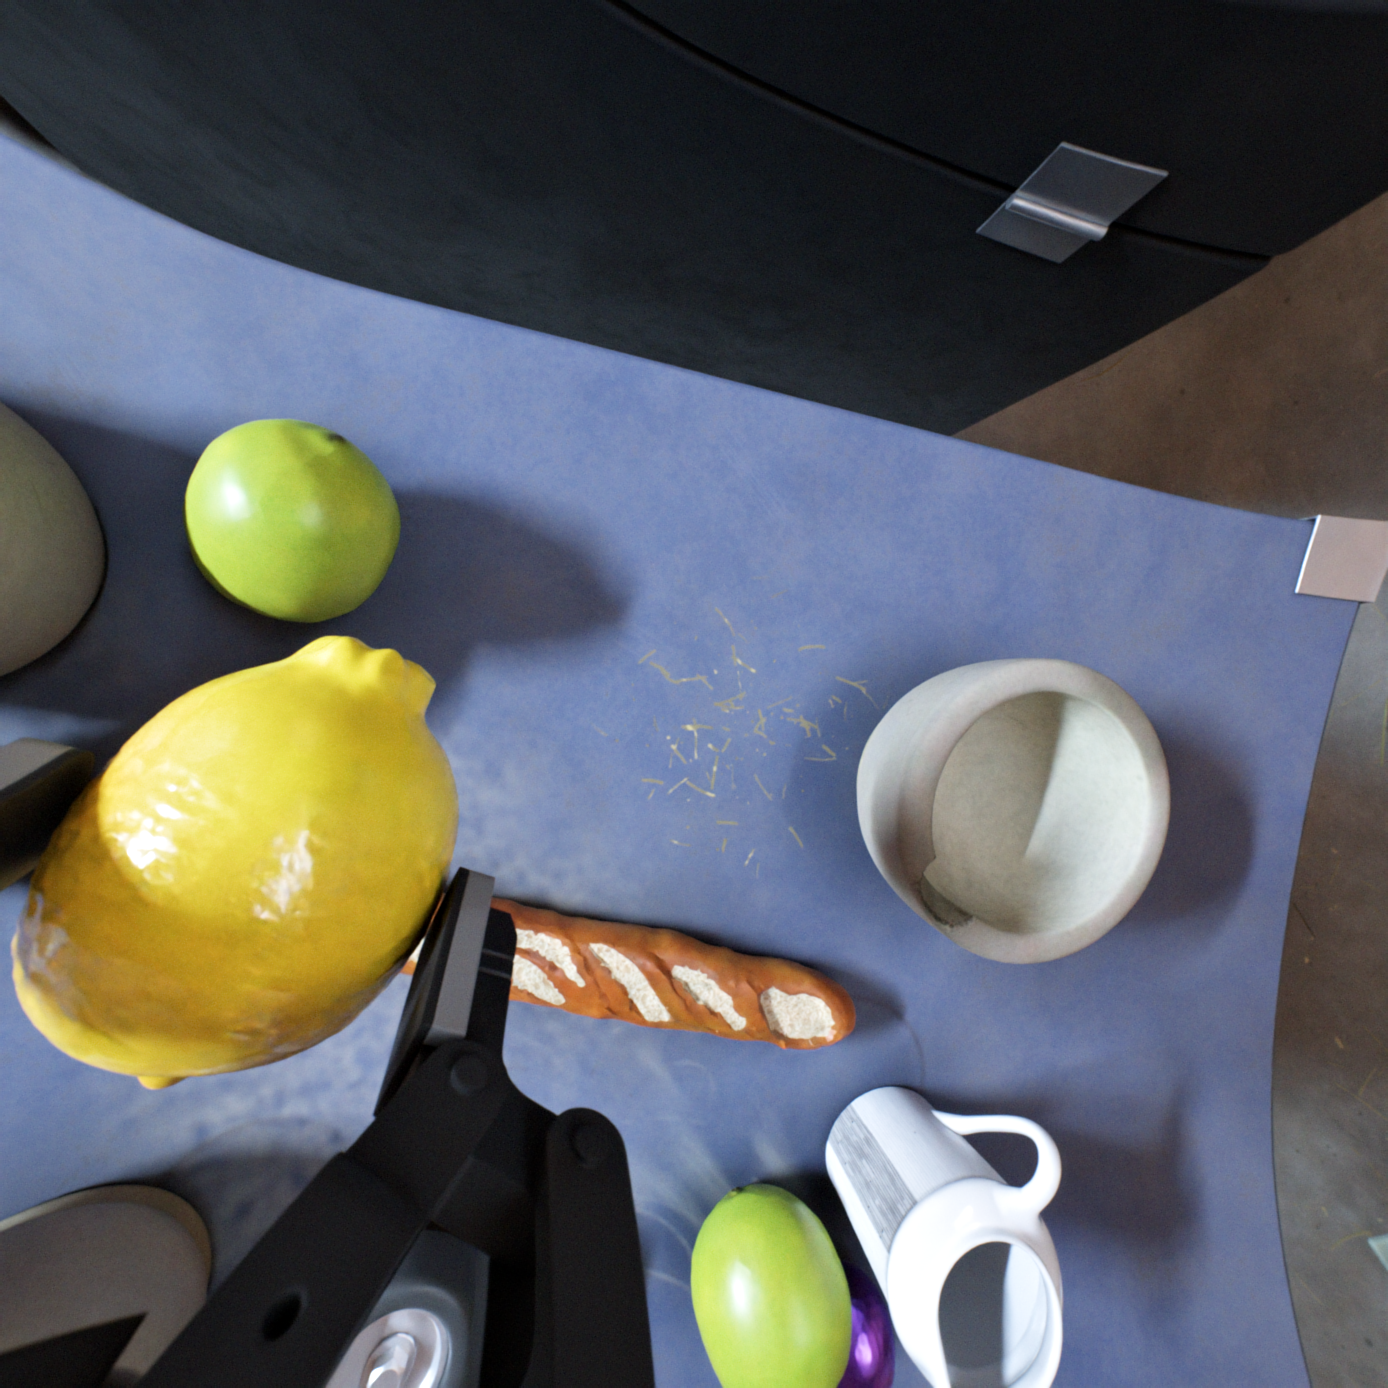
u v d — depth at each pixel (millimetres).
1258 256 516
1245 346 1109
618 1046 337
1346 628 408
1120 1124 402
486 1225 98
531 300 745
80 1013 104
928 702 294
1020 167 455
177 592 284
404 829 120
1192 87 414
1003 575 361
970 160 454
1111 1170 403
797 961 353
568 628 317
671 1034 342
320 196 647
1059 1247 398
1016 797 349
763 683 339
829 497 339
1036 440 1049
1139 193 463
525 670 315
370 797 116
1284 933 416
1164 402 1091
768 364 781
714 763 336
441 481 302
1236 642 395
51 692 278
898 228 522
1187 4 387
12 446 226
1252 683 400
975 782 351
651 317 730
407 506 299
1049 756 340
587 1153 96
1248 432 1125
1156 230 492
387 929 119
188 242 278
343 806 113
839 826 353
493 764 315
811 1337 295
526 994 300
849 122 449
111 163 725
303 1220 73
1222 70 410
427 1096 94
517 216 603
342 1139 313
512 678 314
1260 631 398
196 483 232
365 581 257
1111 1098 400
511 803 318
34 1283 254
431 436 299
